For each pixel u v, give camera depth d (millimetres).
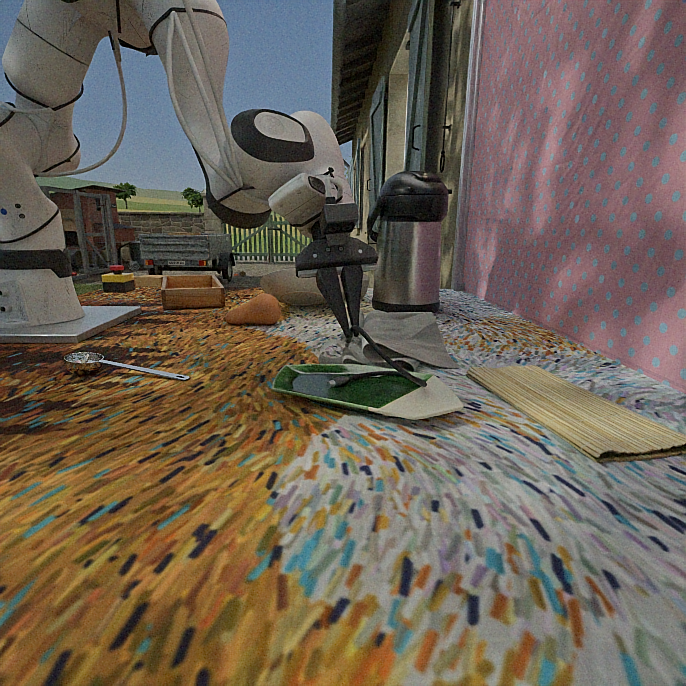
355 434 441
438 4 2256
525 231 1013
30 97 744
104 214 8283
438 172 2242
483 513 322
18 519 308
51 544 285
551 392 543
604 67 729
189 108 648
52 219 818
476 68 1310
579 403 506
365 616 235
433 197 931
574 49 816
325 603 243
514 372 608
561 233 860
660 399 544
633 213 660
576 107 810
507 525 309
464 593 251
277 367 646
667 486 359
